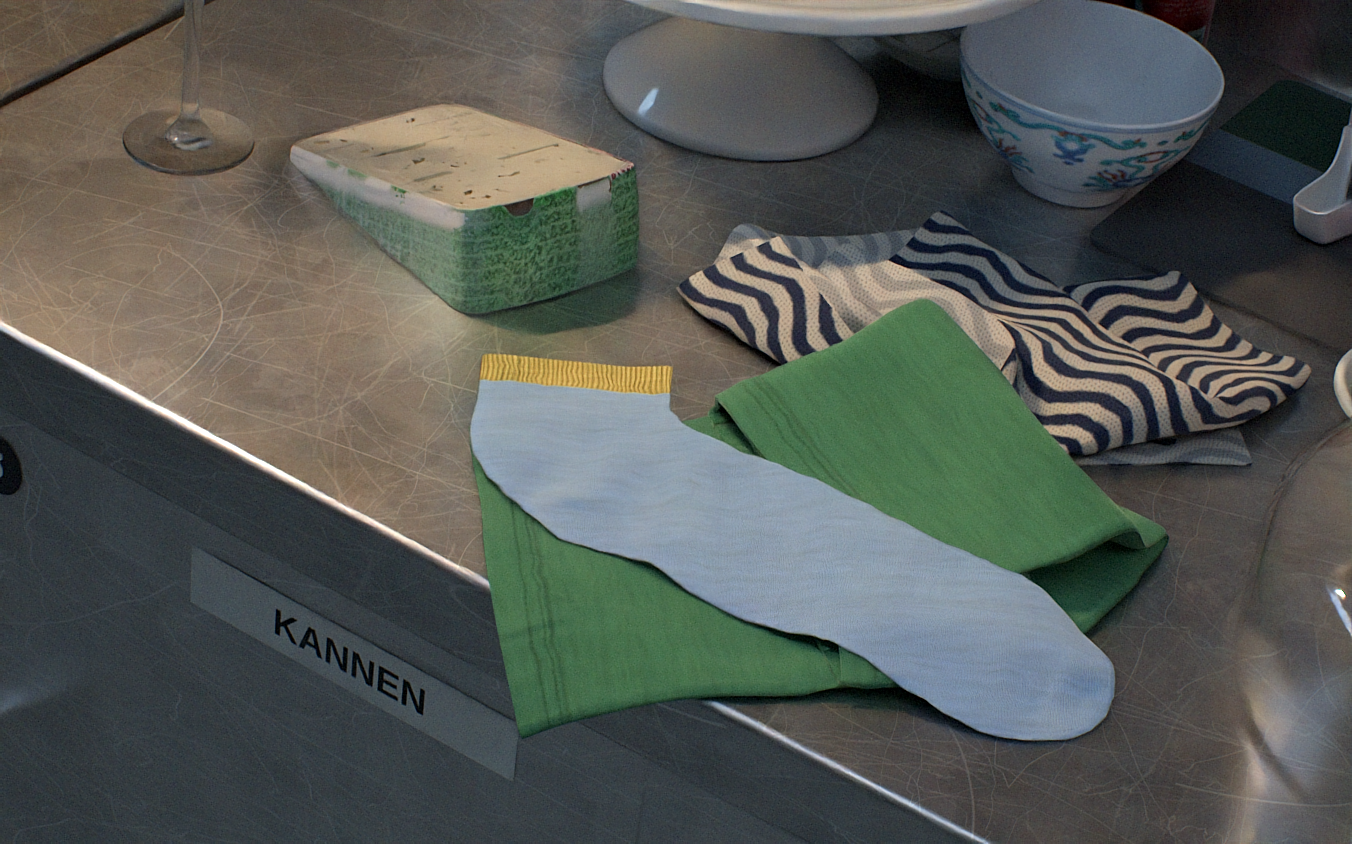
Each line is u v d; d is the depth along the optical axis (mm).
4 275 1310
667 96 1463
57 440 1363
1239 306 1393
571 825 1276
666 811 1206
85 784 1458
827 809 1124
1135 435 1280
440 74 1488
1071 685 1150
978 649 1151
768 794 1138
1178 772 1131
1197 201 1464
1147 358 1310
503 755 1281
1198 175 1484
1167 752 1140
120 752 1432
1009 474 1217
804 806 1130
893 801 1105
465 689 1278
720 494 1218
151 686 1397
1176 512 1263
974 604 1167
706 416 1272
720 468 1227
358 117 1447
